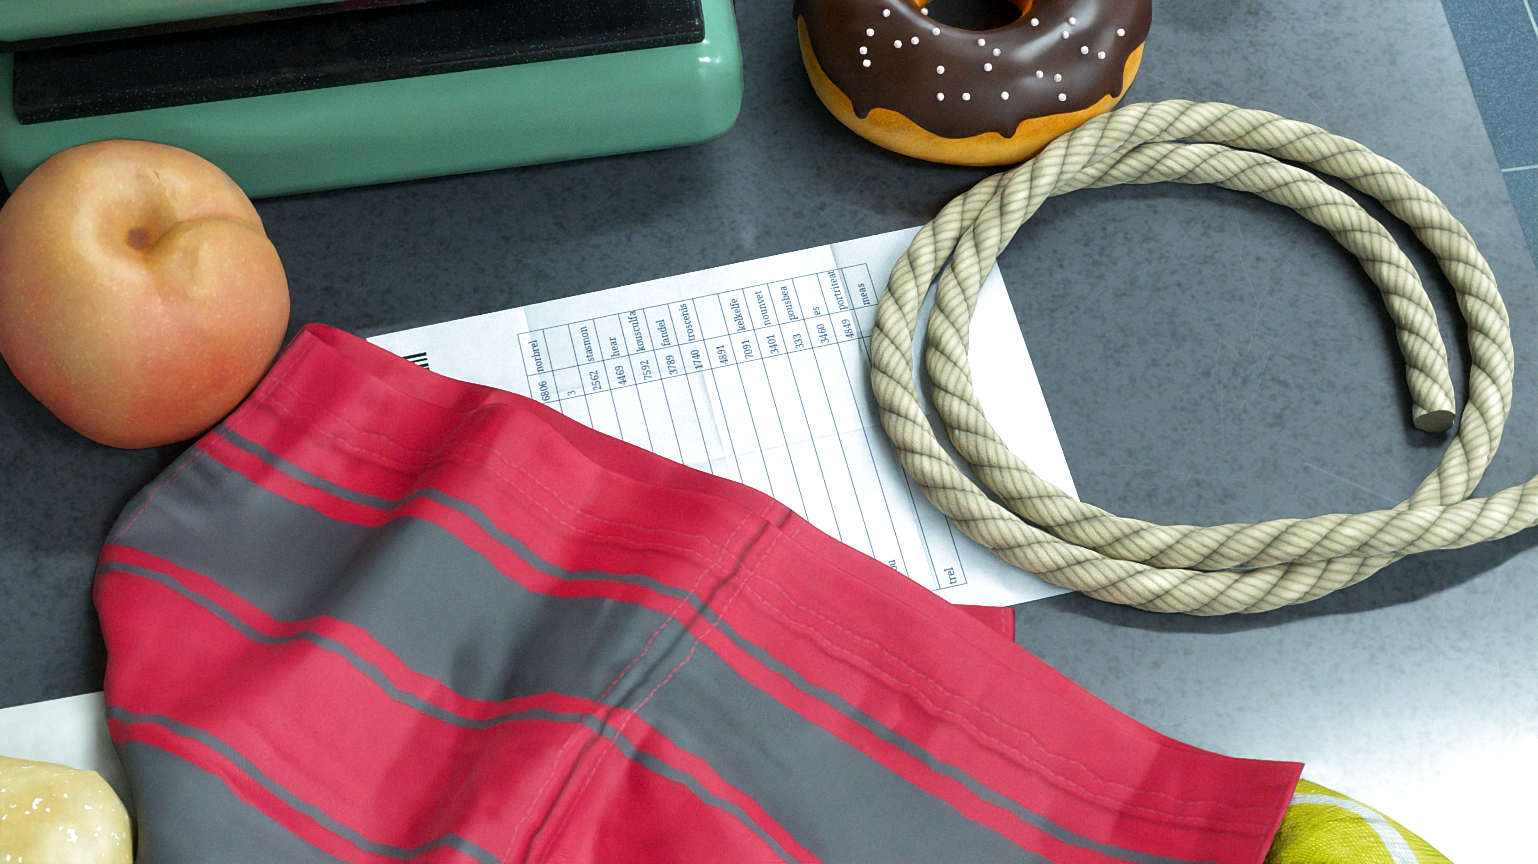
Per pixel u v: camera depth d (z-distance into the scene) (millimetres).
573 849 684
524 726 696
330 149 779
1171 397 775
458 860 667
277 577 743
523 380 782
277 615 734
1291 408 772
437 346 789
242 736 690
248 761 687
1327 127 825
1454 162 817
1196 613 733
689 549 738
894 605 736
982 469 753
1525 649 730
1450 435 766
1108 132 797
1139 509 756
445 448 758
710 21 784
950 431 762
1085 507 742
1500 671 727
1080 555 735
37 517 762
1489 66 2013
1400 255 785
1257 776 691
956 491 746
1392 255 785
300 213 816
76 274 715
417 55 770
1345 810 678
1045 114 793
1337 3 851
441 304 798
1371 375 777
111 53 772
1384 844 677
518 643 732
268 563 747
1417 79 834
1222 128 809
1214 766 701
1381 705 722
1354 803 686
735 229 810
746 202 815
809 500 759
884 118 798
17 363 734
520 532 746
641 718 695
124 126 769
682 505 750
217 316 725
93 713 717
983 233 787
